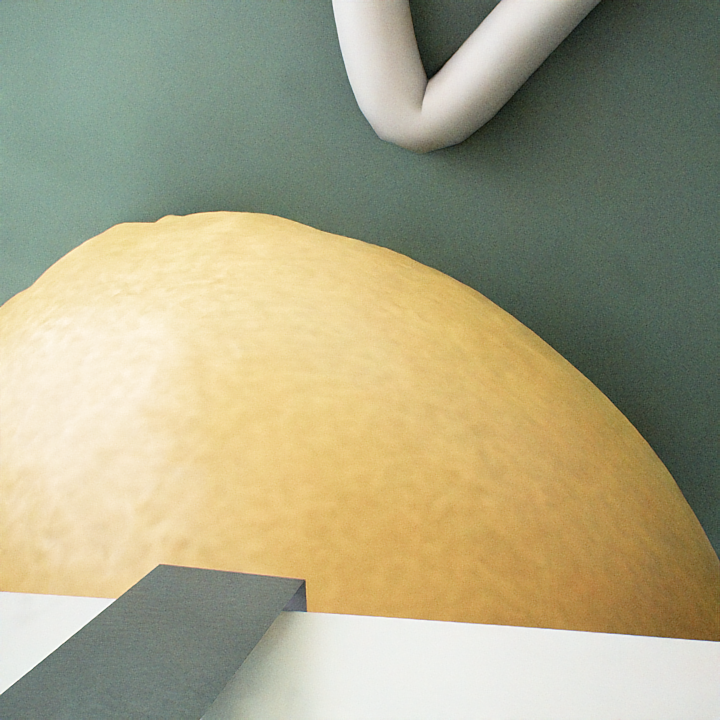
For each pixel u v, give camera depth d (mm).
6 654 59
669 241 166
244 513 117
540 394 130
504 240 168
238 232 141
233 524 116
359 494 117
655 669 62
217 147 171
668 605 123
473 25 165
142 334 129
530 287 169
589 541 121
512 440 124
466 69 160
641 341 168
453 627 65
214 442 120
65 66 172
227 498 117
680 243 166
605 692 60
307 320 128
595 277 167
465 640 64
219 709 55
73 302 135
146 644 56
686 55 163
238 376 124
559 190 167
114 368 127
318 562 115
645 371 168
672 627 122
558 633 66
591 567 120
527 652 63
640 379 169
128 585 116
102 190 174
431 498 118
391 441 120
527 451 124
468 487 119
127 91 171
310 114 169
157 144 172
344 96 168
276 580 67
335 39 167
